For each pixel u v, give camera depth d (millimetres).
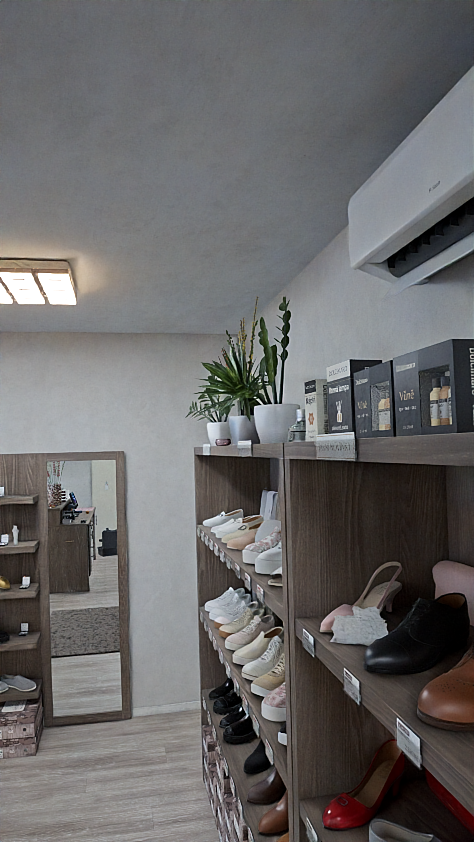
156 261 2421
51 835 2517
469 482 1322
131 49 1107
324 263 2315
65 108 1298
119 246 2226
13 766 3113
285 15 1026
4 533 3611
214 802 2601
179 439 3908
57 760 3180
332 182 1724
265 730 1636
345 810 1191
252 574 1796
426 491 1407
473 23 1045
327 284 2287
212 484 3040
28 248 2207
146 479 3845
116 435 3820
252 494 3083
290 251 2342
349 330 2078
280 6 1002
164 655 3802
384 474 1386
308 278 2514
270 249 2313
